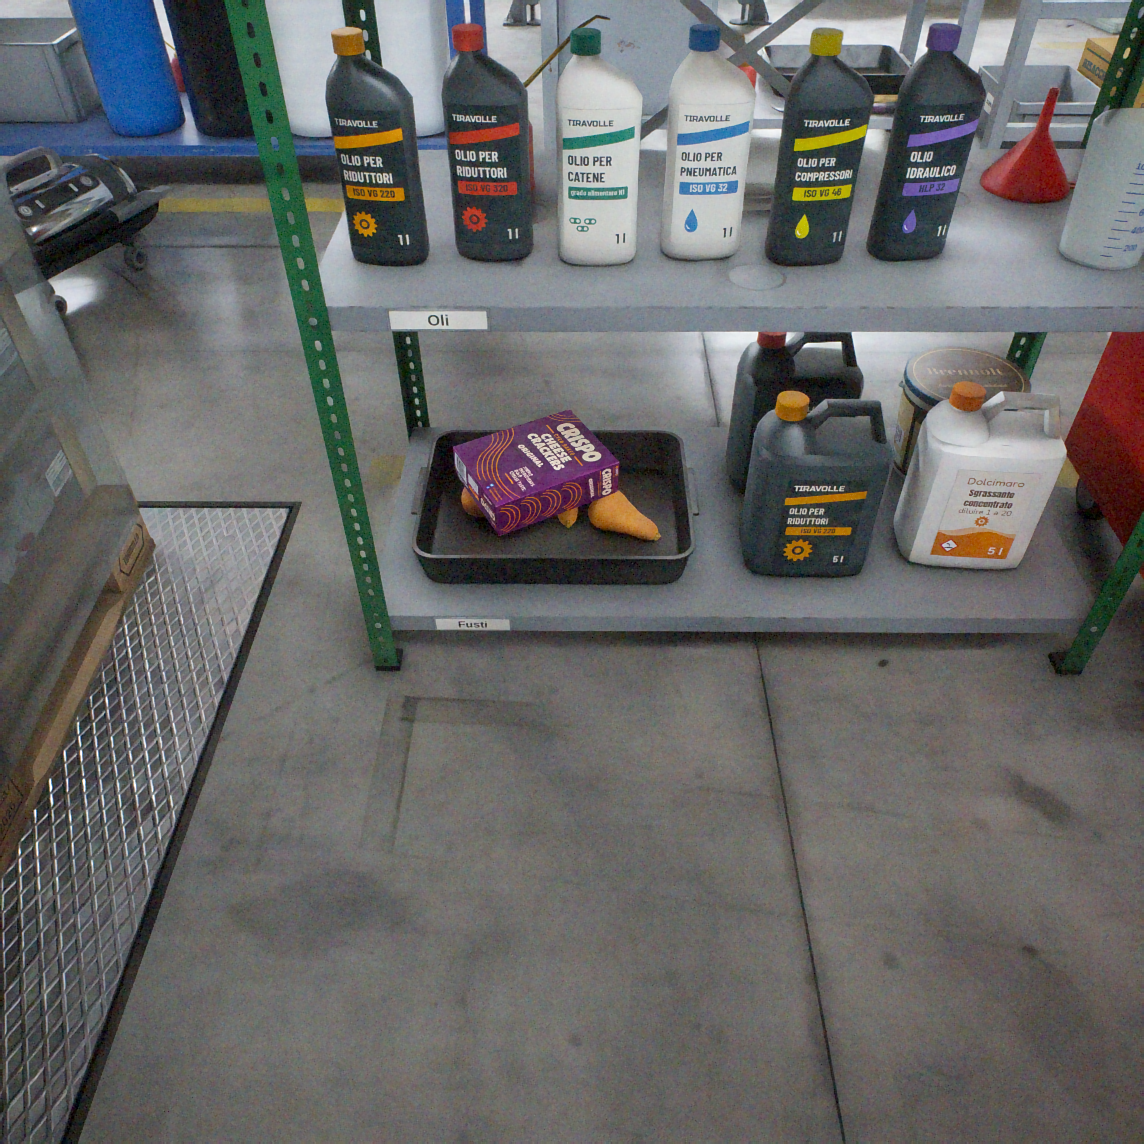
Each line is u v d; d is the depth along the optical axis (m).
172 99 2.774
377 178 1.054
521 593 1.432
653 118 1.381
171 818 1.288
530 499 1.405
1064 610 1.400
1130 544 1.279
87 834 1.271
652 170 1.347
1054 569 1.464
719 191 1.076
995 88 2.951
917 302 1.056
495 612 1.403
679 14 2.596
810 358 1.499
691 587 1.440
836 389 1.456
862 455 1.313
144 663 1.493
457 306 1.056
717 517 1.560
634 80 2.713
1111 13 2.541
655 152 1.399
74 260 2.278
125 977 1.129
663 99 2.747
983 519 1.389
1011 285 1.084
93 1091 1.038
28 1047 1.072
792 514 1.362
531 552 1.495
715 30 0.977
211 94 2.679
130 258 2.472
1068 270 1.111
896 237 1.106
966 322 1.061
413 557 1.493
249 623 1.565
